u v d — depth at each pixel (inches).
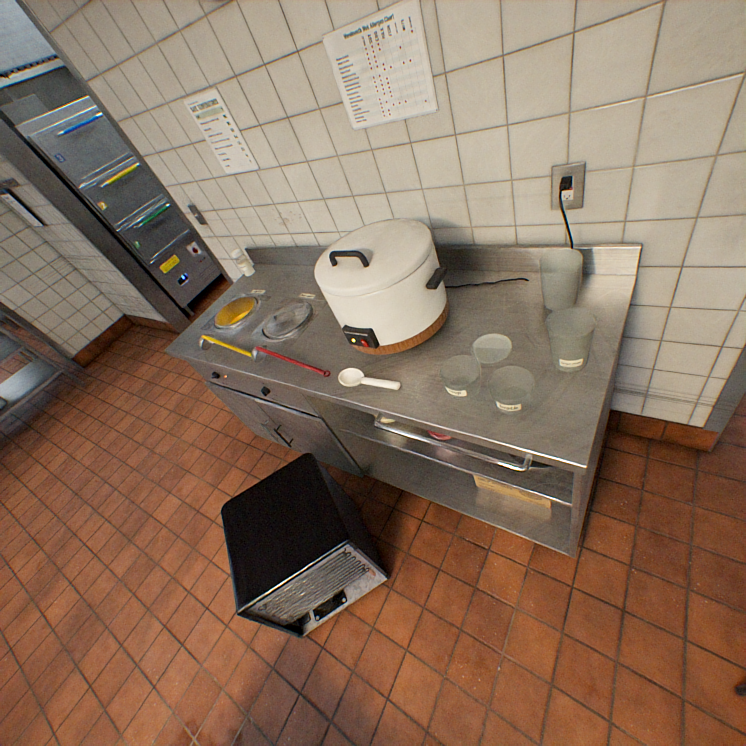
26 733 70.08
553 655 52.75
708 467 61.54
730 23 29.92
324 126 51.75
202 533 84.91
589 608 54.72
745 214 37.62
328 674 59.77
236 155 63.44
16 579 94.24
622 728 47.02
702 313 46.53
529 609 56.80
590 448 33.92
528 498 60.29
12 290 138.75
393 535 70.65
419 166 49.52
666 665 49.10
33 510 109.21
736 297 43.50
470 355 45.85
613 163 39.24
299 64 47.09
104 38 59.10
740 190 36.46
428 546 67.33
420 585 63.64
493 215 49.75
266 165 62.15
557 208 44.88
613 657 50.88
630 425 66.93
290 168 60.20
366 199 57.68
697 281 44.04
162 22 52.22
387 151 50.08
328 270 45.11
